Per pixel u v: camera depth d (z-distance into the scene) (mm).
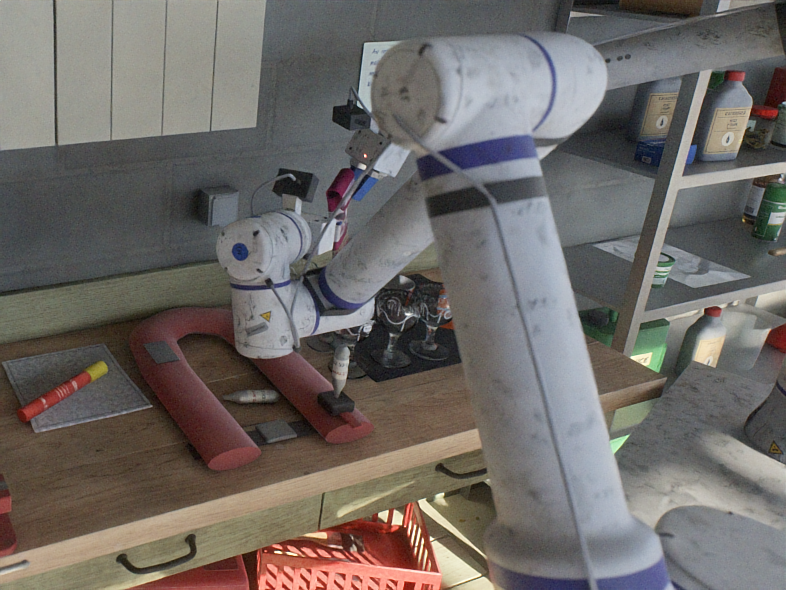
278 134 1819
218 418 1394
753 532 837
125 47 1330
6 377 1588
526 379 756
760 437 1415
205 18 1366
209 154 1769
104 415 1461
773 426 1399
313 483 1327
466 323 800
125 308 1796
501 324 769
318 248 1372
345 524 2098
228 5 1373
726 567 791
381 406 1504
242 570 1748
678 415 1511
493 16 1933
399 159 1511
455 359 1662
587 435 744
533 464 752
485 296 778
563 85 822
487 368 781
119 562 1298
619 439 2281
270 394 1499
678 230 2452
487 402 786
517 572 751
